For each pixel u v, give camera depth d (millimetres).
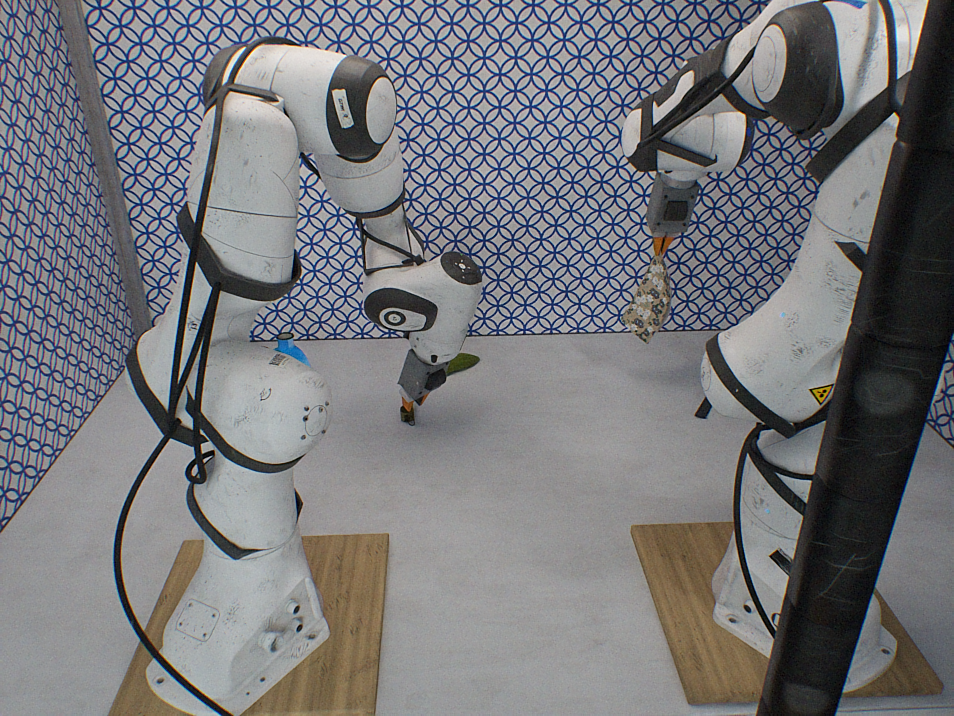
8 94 1206
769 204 1629
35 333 1266
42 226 1296
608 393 1510
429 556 1103
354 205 992
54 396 1321
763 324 810
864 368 208
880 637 938
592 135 1546
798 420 839
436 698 892
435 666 932
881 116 663
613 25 1454
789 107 706
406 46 1454
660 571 1051
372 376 1576
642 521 1169
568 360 1634
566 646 958
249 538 863
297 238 1616
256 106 749
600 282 1693
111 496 1230
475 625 989
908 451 215
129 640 971
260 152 742
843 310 746
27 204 1252
